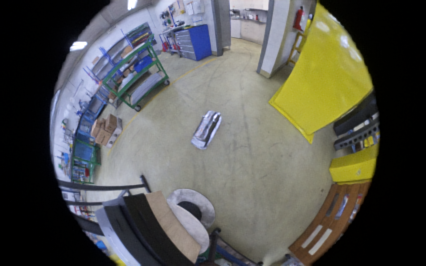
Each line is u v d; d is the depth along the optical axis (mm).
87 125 1371
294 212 498
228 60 1551
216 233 492
